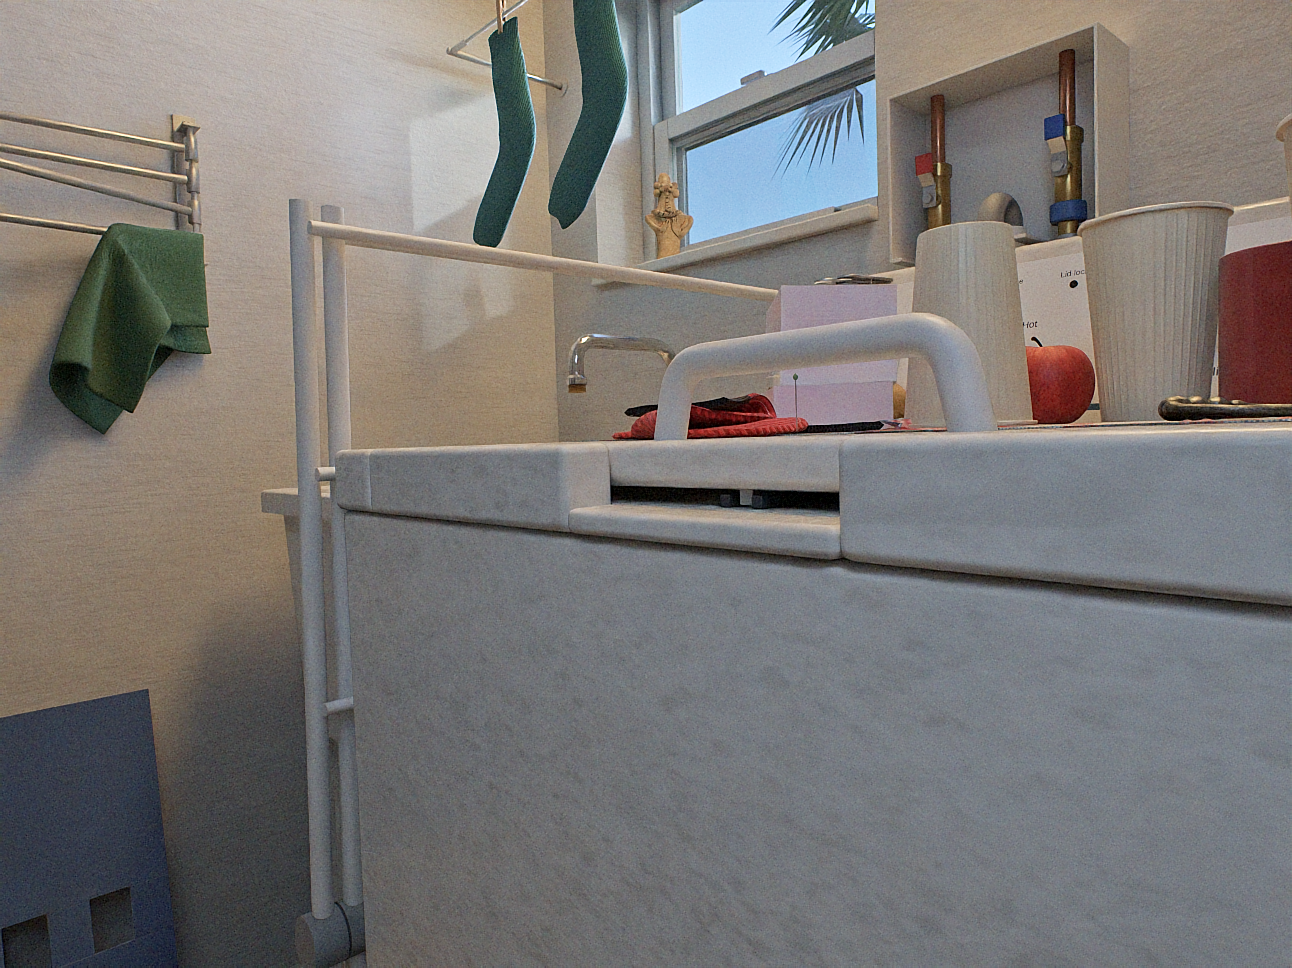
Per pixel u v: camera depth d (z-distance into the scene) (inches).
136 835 46.10
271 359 52.19
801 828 11.96
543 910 16.98
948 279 21.95
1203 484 7.95
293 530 44.96
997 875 9.84
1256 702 7.87
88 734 45.54
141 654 47.64
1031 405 22.51
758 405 21.41
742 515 13.03
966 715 10.02
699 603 13.22
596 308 62.71
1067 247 30.57
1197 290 20.82
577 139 47.87
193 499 49.34
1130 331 21.45
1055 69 37.37
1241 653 7.94
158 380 48.03
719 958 13.33
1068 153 35.39
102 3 45.97
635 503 16.08
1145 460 8.31
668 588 13.72
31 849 43.08
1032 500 9.15
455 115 60.54
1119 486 8.49
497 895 18.28
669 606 13.73
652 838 14.37
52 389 43.12
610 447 16.52
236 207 50.71
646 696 14.28
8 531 43.50
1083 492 8.75
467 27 61.10
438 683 19.73
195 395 49.34
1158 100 34.98
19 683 43.90
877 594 10.83
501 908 18.19
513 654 17.27
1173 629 8.35
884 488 10.49
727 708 12.90
